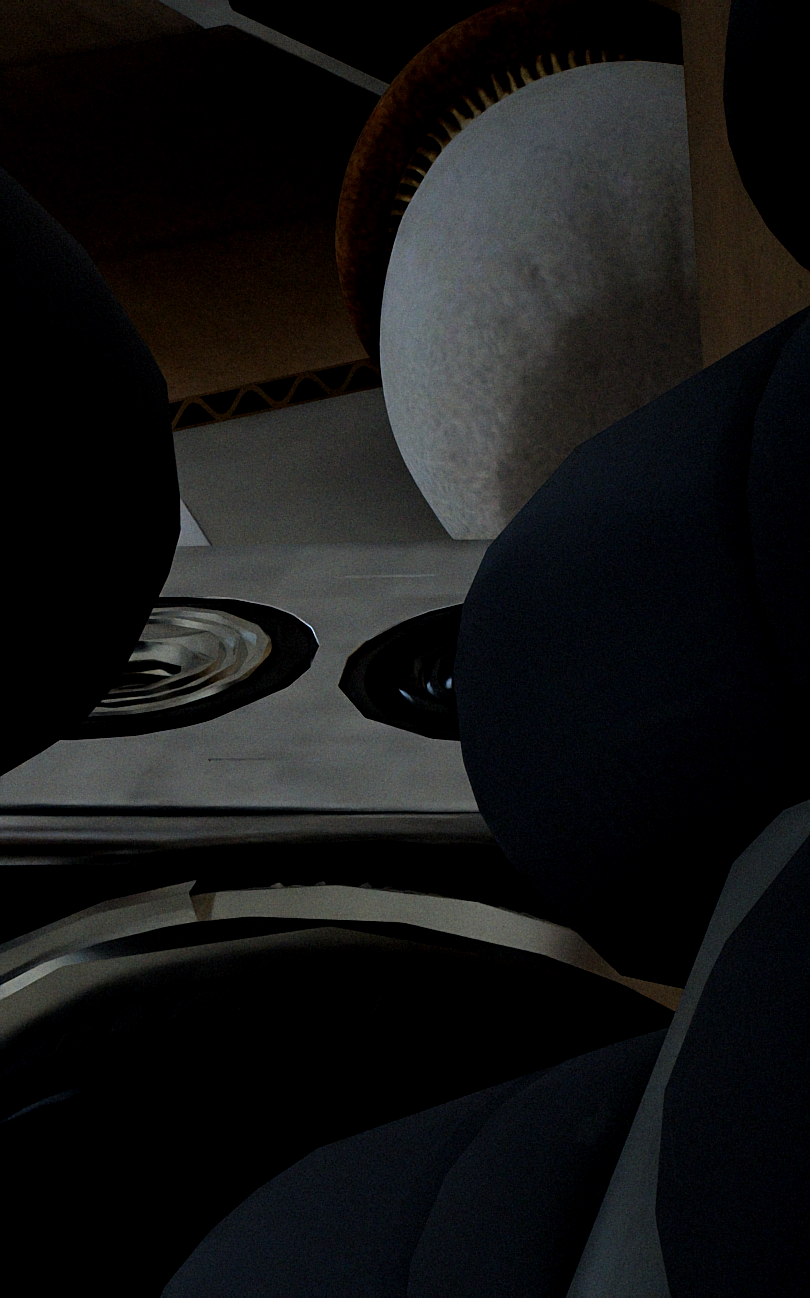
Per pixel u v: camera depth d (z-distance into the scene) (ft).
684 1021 0.313
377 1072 0.455
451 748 0.514
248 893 0.479
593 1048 0.463
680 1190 0.270
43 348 0.435
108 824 0.514
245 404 1.540
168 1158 0.467
